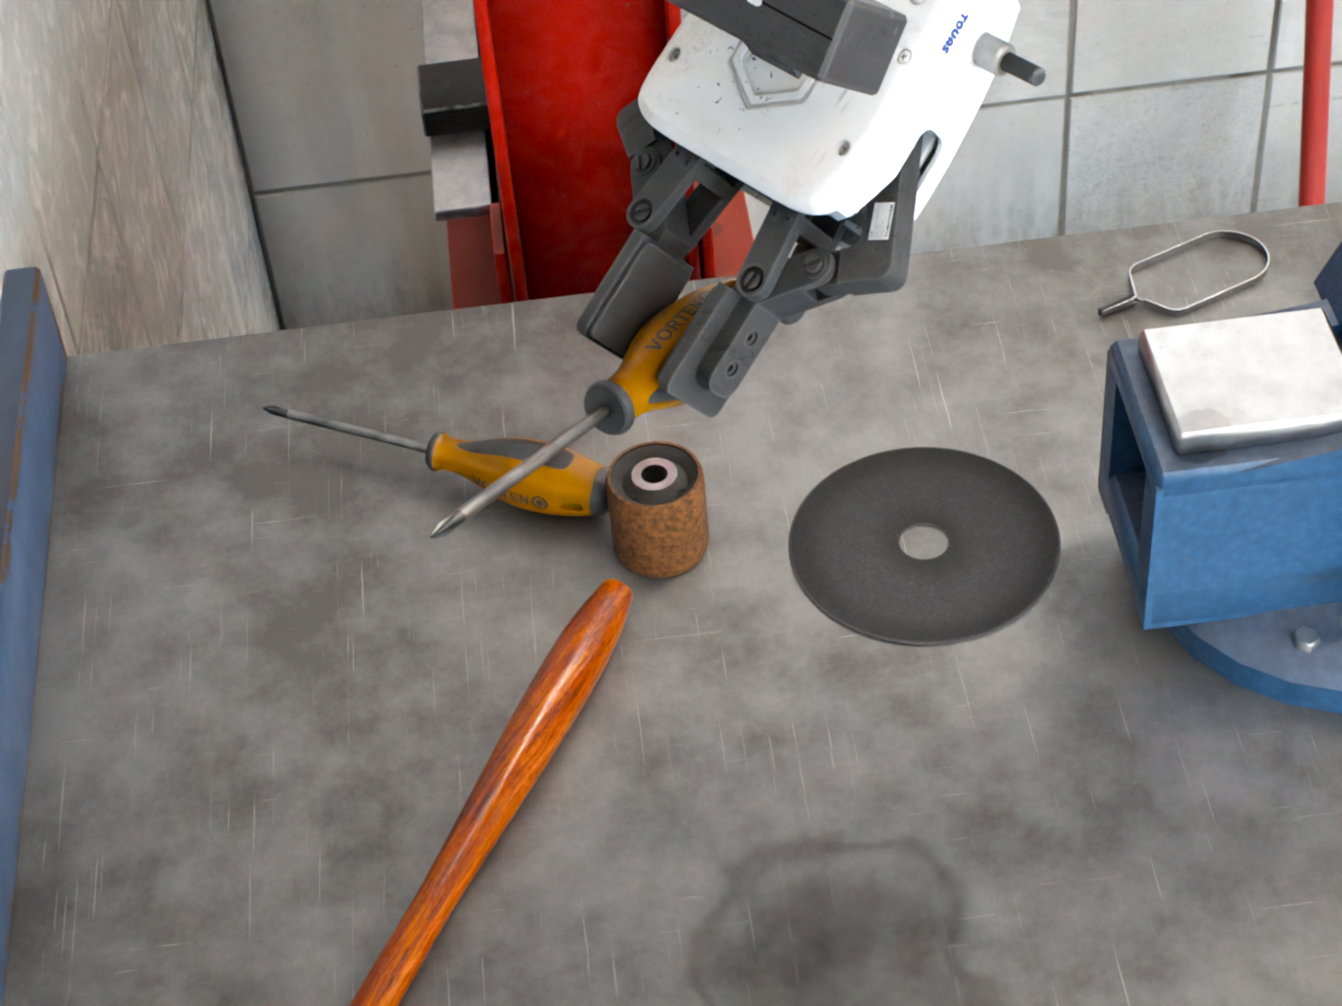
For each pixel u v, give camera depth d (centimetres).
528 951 101.2
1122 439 110.0
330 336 128.6
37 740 110.7
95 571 117.8
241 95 234.2
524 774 105.2
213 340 128.9
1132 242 129.7
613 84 142.1
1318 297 125.8
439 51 159.7
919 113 80.8
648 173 86.9
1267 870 101.6
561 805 106.3
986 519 116.3
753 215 250.6
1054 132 247.6
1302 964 98.4
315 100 235.4
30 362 119.8
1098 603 112.3
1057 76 242.9
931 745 107.3
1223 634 108.2
